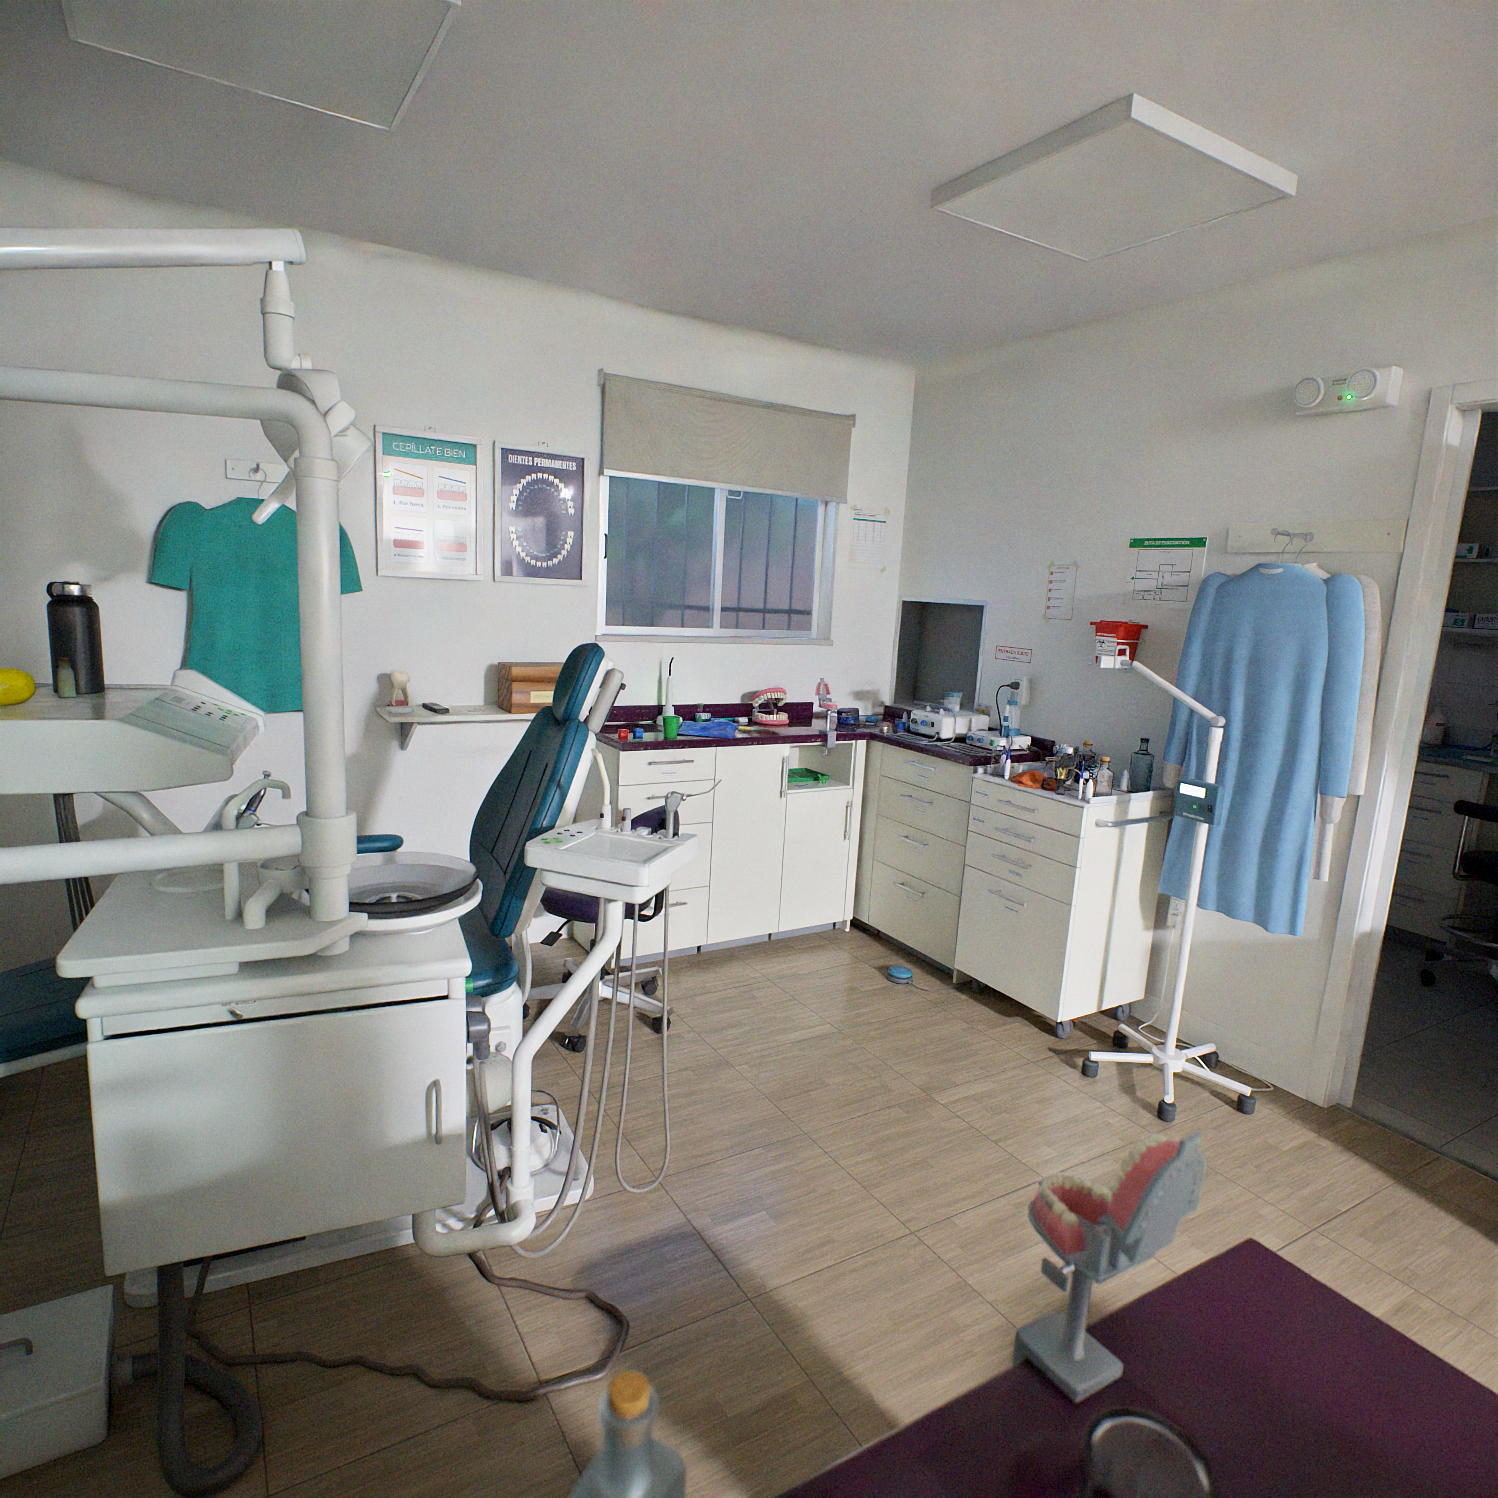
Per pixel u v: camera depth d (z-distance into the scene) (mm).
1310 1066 2891
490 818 2392
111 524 2825
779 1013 3282
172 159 2436
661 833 1930
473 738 3519
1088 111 1945
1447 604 4577
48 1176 2218
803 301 3337
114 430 2787
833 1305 1955
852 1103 2731
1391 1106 2886
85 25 1759
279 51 1811
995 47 1738
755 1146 2495
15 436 2672
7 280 2602
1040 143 2065
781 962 3730
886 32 1711
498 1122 2356
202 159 2426
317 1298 1896
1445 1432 640
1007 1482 586
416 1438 1604
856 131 2084
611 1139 2490
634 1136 2509
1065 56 1754
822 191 2408
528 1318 1876
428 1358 1767
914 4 1625
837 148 2169
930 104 1952
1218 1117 2767
